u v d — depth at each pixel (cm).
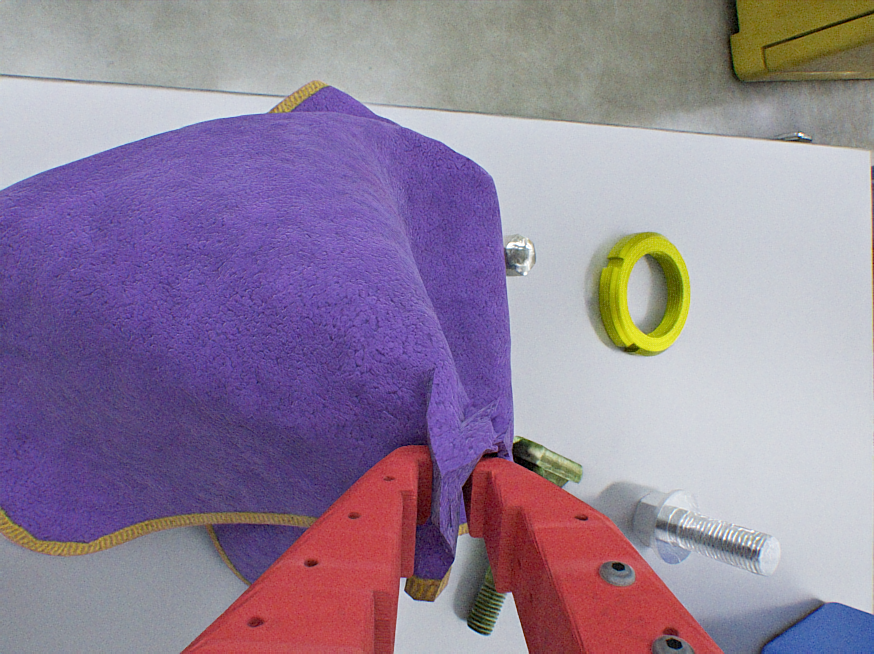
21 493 15.9
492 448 9.7
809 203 36.5
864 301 40.6
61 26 81.3
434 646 23.4
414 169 20.7
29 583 16.4
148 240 13.2
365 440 11.2
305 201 13.7
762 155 33.7
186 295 12.4
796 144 35.6
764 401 34.6
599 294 27.3
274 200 13.6
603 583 7.0
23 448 15.7
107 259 13.2
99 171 14.7
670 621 6.5
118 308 12.8
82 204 14.0
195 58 90.3
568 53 128.8
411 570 9.1
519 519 8.4
